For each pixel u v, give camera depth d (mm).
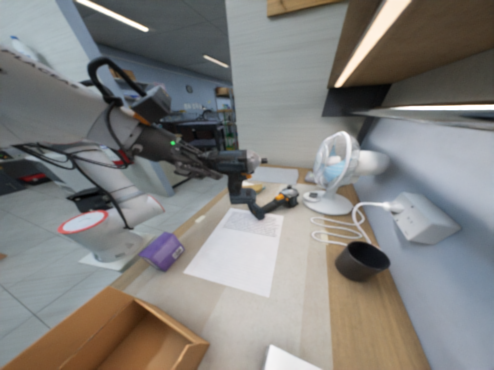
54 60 1130
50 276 1042
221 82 6414
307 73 693
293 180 795
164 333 256
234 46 717
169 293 315
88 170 481
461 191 245
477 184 226
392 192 425
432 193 297
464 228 227
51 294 937
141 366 223
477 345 181
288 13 593
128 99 3506
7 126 190
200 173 269
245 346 242
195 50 3305
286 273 348
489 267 189
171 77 4329
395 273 336
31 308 871
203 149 4055
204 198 1937
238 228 485
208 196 1980
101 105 178
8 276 1048
